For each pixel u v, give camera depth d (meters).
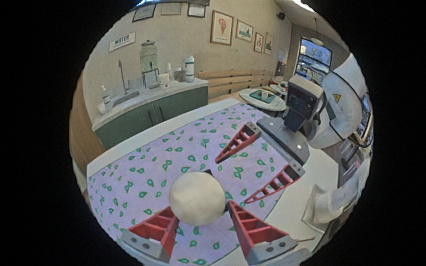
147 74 0.852
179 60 1.040
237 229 0.060
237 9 0.920
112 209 0.162
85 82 0.256
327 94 0.127
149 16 0.408
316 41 1.227
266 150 0.461
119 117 0.483
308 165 0.395
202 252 0.156
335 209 0.128
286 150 0.134
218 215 0.057
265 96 1.052
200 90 0.870
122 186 0.253
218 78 1.551
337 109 0.114
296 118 0.121
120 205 0.194
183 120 0.593
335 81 0.095
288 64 3.274
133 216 0.188
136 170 0.322
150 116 0.633
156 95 0.623
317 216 0.183
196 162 0.392
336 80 0.093
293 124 0.127
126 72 0.677
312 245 0.095
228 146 0.150
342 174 1.054
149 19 0.449
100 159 0.297
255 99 1.091
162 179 0.319
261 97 1.152
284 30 2.003
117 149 0.375
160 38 0.714
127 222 0.159
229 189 0.321
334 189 0.195
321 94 0.074
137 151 0.391
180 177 0.068
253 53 1.812
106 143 0.454
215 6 0.741
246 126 0.170
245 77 1.974
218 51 1.311
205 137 0.499
